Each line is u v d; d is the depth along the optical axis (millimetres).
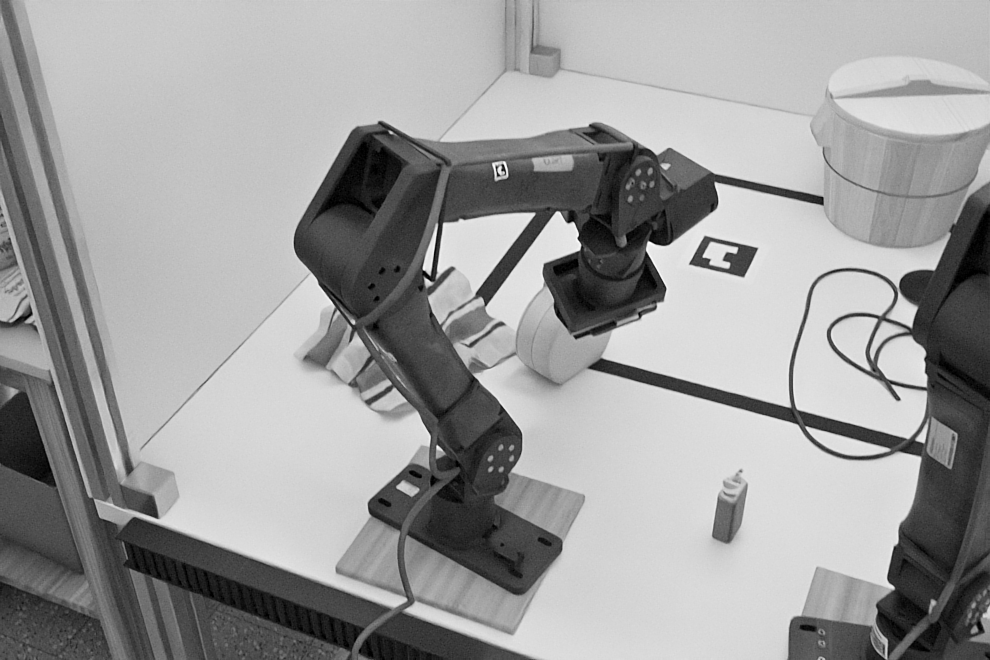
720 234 1614
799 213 1652
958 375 842
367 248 886
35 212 1022
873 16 1737
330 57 1468
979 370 806
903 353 1419
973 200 793
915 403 1351
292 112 1419
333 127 1516
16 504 2017
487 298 1508
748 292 1514
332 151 1529
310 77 1437
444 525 1158
